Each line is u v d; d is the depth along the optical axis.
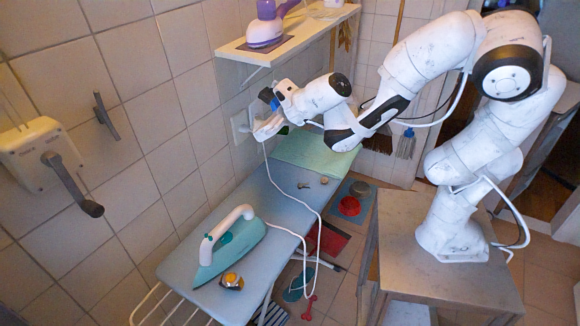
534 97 0.584
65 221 0.669
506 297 0.871
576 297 1.546
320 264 1.899
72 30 0.569
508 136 0.660
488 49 0.546
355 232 2.078
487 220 1.085
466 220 0.902
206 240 0.835
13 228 0.586
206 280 0.873
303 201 1.121
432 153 0.800
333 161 1.262
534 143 1.684
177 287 0.879
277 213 1.080
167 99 0.803
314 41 1.418
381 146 2.206
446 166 0.766
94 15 0.594
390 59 0.668
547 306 1.656
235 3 0.909
